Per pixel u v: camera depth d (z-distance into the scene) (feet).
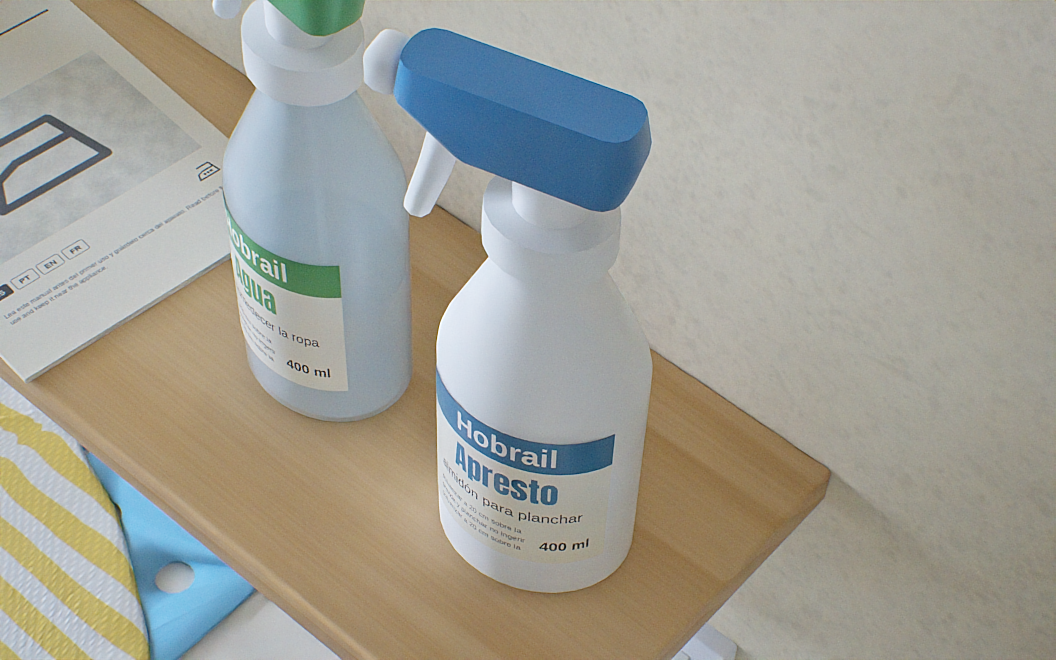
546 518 2.293
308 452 2.565
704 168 2.384
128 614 3.951
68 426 2.625
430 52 1.957
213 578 4.025
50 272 2.739
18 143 2.900
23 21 3.073
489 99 1.916
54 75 2.996
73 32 3.059
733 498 2.540
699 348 2.622
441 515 2.468
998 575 2.464
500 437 2.196
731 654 3.034
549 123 1.899
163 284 2.731
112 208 2.821
